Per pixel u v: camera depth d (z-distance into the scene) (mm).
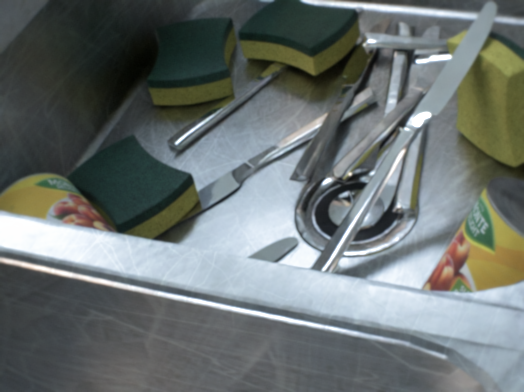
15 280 418
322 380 380
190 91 877
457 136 802
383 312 358
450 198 754
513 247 554
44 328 434
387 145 803
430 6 929
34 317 431
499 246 559
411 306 357
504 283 561
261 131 846
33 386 471
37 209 705
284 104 867
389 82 856
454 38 754
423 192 763
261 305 370
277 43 890
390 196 763
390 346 352
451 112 824
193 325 389
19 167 784
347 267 722
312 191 782
